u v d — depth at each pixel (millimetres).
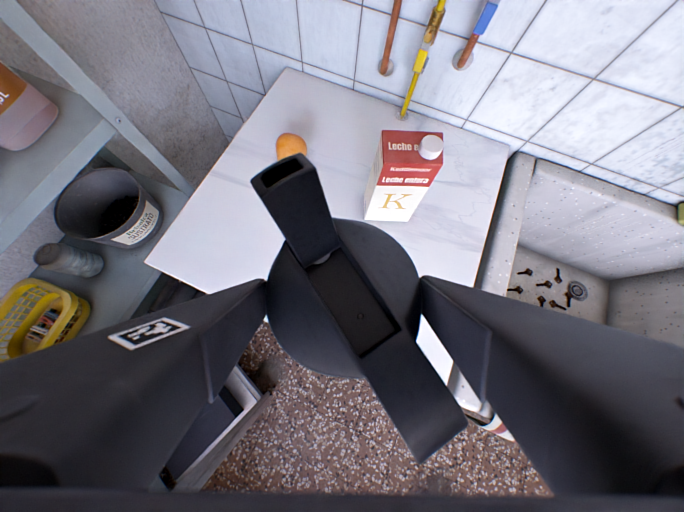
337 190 540
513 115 536
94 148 415
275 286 95
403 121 607
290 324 91
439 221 523
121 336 55
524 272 803
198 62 787
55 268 550
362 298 94
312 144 577
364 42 532
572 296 782
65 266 560
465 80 515
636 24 358
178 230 500
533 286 792
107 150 670
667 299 644
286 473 1089
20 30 293
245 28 618
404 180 383
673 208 549
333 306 94
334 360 83
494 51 453
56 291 549
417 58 456
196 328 61
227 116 978
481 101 538
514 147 598
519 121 541
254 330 92
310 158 565
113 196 684
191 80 851
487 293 79
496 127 574
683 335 587
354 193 539
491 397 57
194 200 523
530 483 1102
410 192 416
